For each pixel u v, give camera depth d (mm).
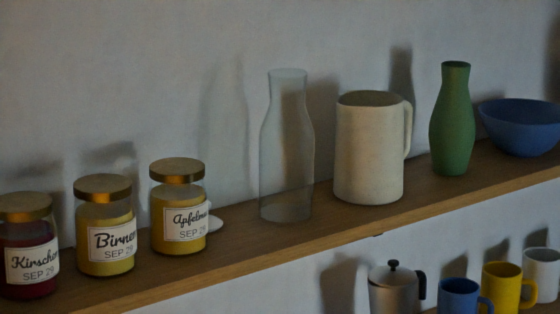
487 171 2041
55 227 1665
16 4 1531
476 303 2132
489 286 2202
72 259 1642
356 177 1853
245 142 1852
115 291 1543
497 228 2340
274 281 1977
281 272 1982
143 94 1701
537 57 2274
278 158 1906
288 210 1843
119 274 1596
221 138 1818
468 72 1963
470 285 2175
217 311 1912
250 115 1843
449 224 2238
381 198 1863
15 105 1571
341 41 1926
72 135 1642
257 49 1816
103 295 1531
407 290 1986
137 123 1708
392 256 2155
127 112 1692
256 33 1806
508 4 2175
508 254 2389
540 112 2198
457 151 1986
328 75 1928
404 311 2003
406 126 1934
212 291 1893
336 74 1939
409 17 2013
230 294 1920
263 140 1875
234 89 1808
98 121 1664
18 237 1490
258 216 1815
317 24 1882
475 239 2303
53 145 1627
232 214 1822
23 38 1551
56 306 1496
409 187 1955
